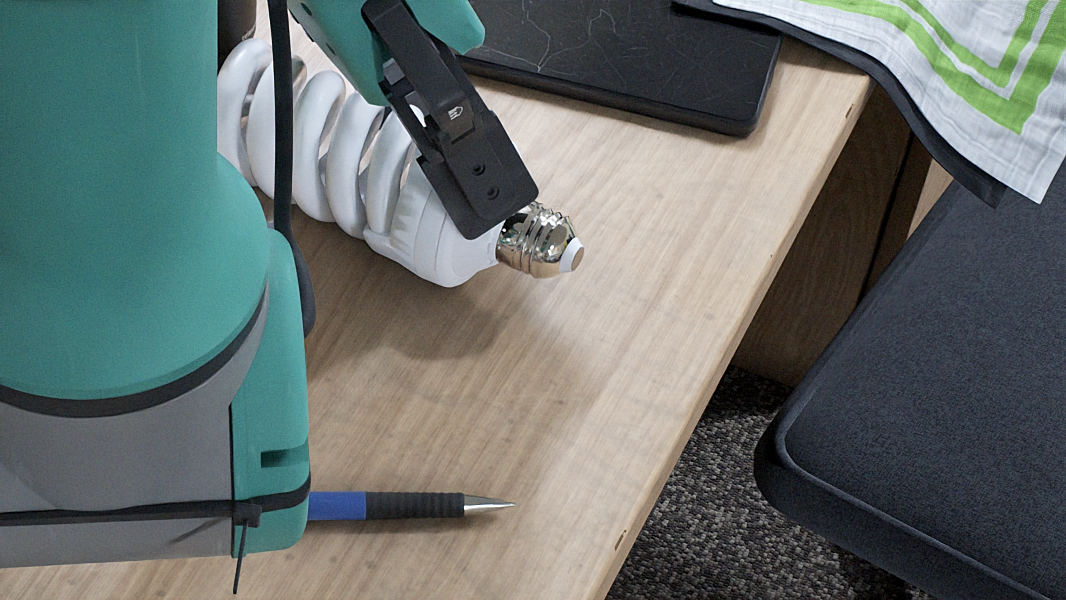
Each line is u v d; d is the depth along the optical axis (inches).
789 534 66.17
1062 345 46.48
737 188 34.54
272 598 29.19
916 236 49.85
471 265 32.05
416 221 31.56
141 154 19.02
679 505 66.87
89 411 20.90
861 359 46.92
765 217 34.11
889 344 47.08
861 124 61.77
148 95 18.51
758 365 70.12
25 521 22.18
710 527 66.32
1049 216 49.37
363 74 29.38
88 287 20.16
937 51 37.57
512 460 30.81
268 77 32.93
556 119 35.57
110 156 18.88
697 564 65.39
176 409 21.25
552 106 35.78
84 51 17.83
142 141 18.90
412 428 31.18
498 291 32.99
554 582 29.41
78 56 17.87
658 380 31.83
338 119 32.40
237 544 22.88
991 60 38.19
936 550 43.93
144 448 21.52
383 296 32.89
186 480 22.17
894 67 36.64
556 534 29.95
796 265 66.49
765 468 45.61
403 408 31.43
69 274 20.04
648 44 36.29
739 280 33.20
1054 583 43.15
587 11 36.84
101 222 19.52
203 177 20.10
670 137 35.31
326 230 33.81
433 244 31.55
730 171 34.79
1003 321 47.04
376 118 33.32
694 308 32.80
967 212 49.95
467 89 29.96
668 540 65.97
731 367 70.64
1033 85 38.22
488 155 30.42
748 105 35.31
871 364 46.75
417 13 29.08
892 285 48.77
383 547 29.77
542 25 36.59
